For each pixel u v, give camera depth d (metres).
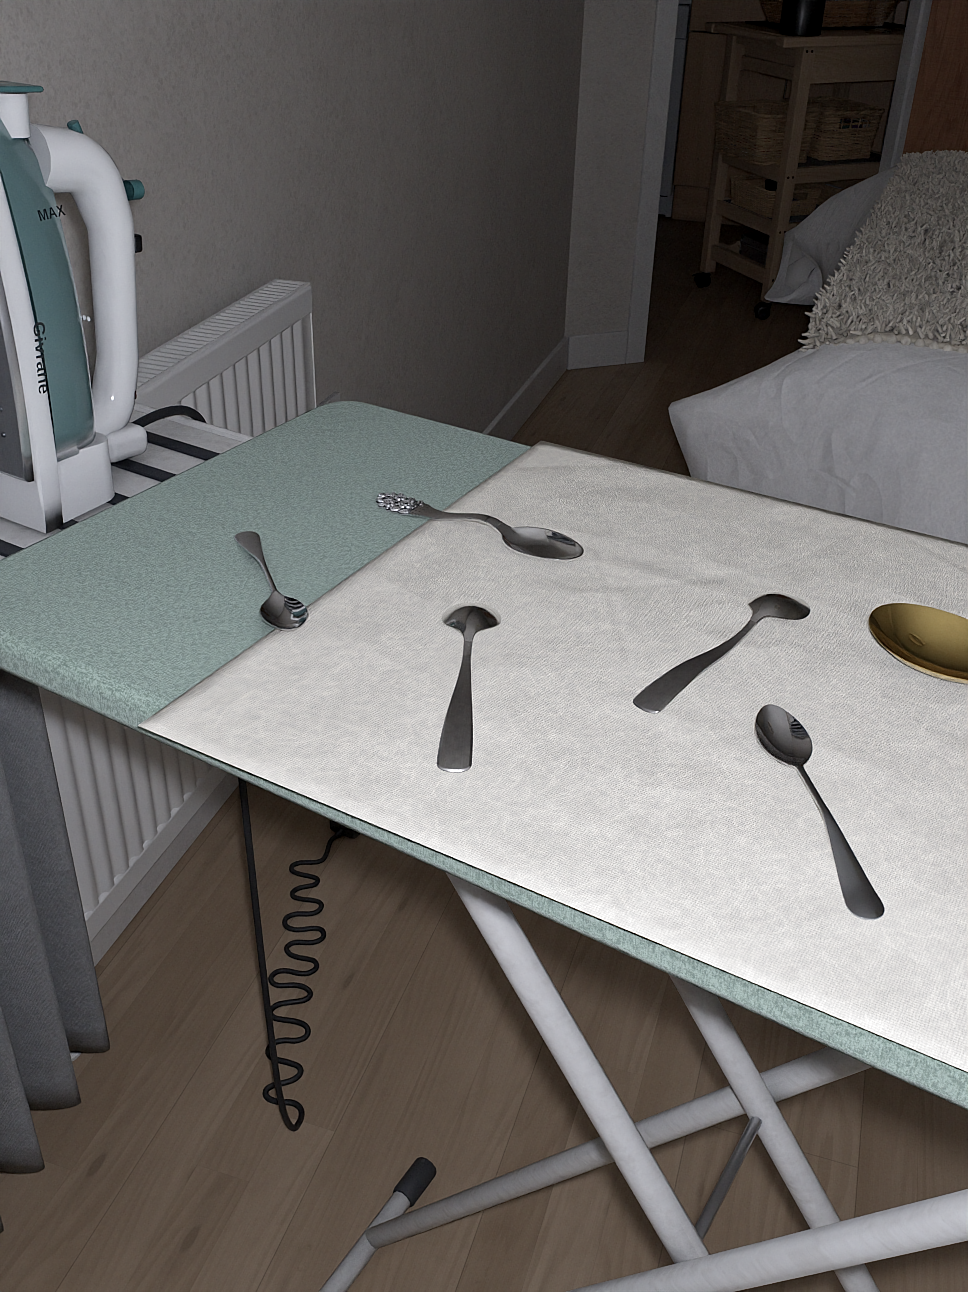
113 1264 1.281
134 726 0.599
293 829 1.865
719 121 3.959
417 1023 1.557
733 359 3.723
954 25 3.388
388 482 0.799
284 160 1.742
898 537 0.747
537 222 3.067
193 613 0.654
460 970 1.634
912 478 1.635
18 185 0.728
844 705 0.594
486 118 2.547
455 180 2.436
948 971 0.450
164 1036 1.531
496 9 2.481
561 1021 0.721
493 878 0.505
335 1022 1.556
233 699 0.587
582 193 3.364
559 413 3.321
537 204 3.036
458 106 2.375
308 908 1.725
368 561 0.708
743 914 0.473
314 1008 1.574
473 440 0.861
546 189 3.090
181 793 1.609
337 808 0.520
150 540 0.724
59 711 1.306
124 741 1.446
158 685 0.596
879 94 4.679
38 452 0.763
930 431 1.628
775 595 0.661
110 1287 1.260
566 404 3.378
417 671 0.611
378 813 0.518
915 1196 1.368
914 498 1.632
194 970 1.624
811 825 0.518
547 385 3.418
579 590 0.683
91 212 0.806
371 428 0.875
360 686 0.599
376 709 0.583
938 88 3.477
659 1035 1.549
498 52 2.542
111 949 1.652
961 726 0.581
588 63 3.189
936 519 1.617
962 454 1.606
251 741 0.559
